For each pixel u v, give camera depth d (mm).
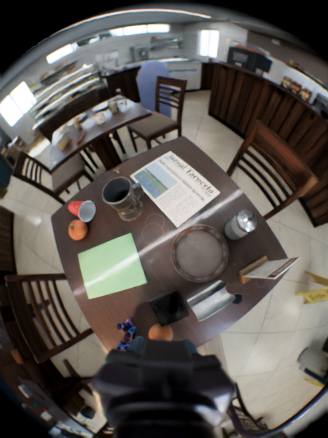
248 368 832
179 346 77
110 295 398
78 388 582
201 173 499
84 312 380
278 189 1321
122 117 649
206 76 1684
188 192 471
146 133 970
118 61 1492
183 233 427
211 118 1689
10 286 270
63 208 487
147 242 439
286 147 390
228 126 1583
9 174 1537
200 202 460
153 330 313
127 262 414
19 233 1295
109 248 426
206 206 464
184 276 383
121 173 513
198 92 2086
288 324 930
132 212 420
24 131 1613
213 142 1510
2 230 1006
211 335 357
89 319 374
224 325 364
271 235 431
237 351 913
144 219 458
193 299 376
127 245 427
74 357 882
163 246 434
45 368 595
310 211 1137
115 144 1561
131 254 420
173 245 410
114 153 1136
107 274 406
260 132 446
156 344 78
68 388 495
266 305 1018
